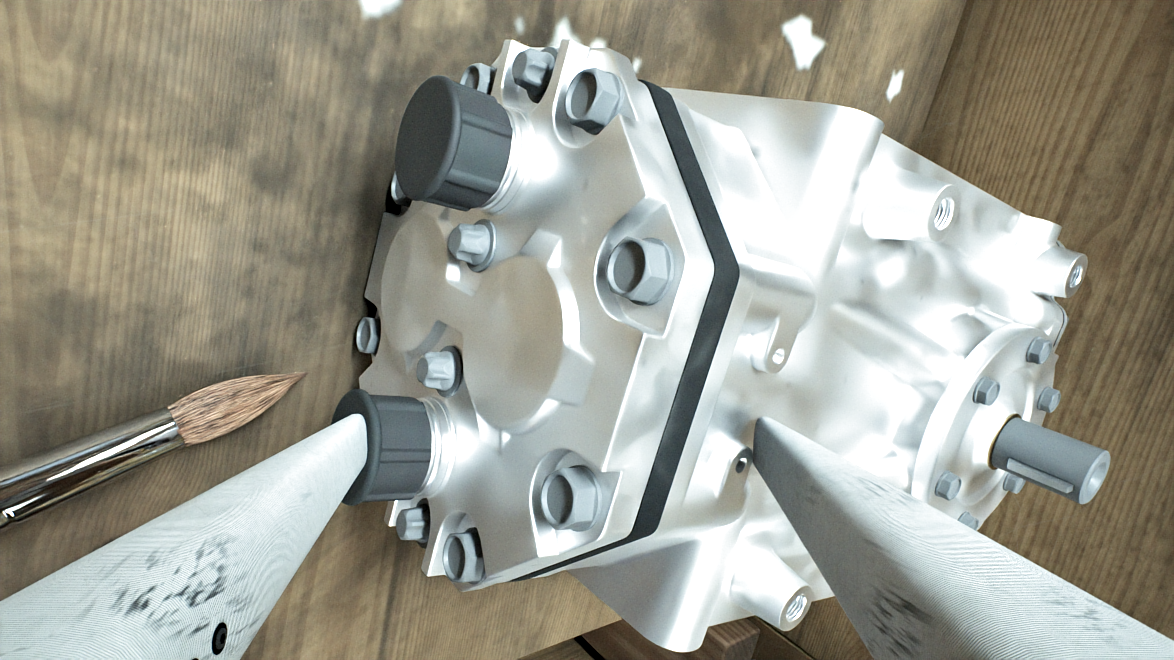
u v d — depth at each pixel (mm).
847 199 175
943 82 444
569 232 159
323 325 240
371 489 176
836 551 121
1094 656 78
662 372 144
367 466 172
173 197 199
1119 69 378
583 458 148
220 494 121
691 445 157
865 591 110
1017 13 414
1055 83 399
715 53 313
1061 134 397
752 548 214
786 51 343
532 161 172
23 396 193
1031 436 217
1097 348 385
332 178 225
